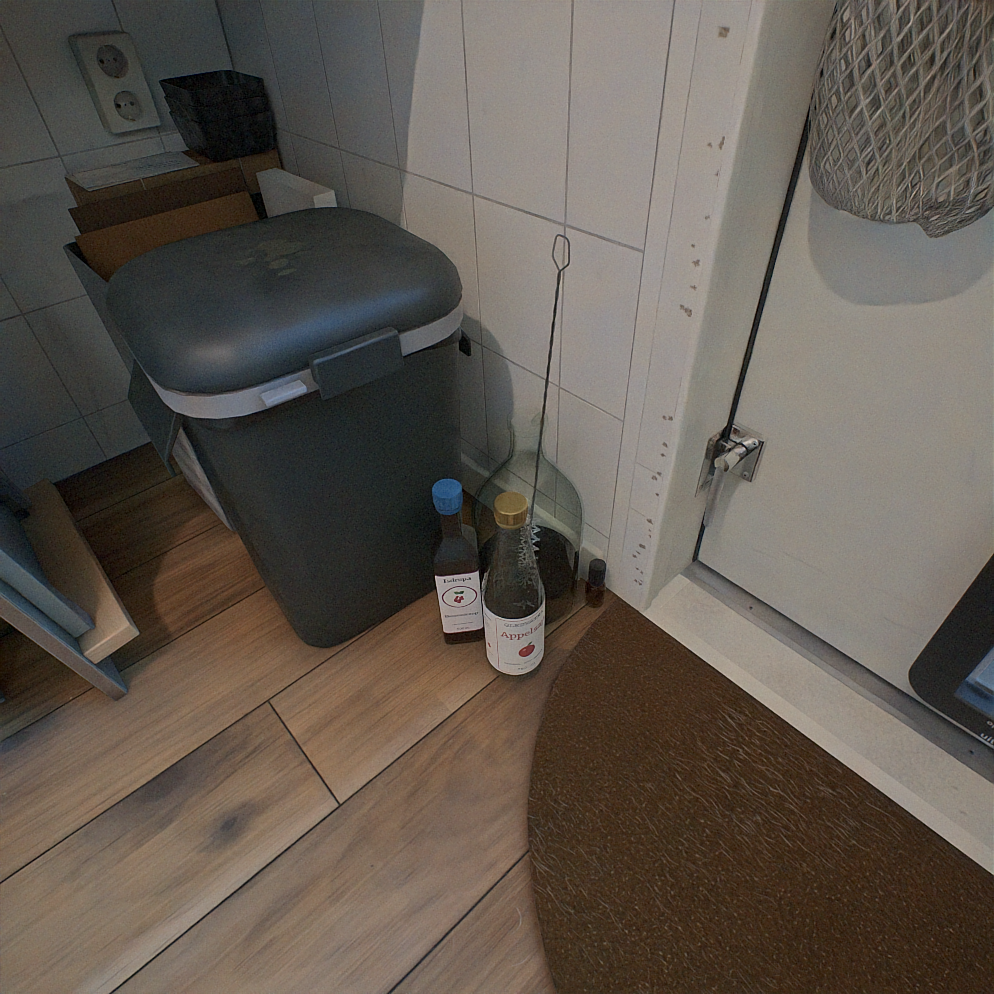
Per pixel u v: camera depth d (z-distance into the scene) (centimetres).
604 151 58.6
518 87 62.5
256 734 79.0
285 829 70.6
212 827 71.1
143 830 71.1
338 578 79.8
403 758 76.1
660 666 82.7
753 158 53.6
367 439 69.7
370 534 78.8
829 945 60.1
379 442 71.0
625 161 57.5
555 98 59.9
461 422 103.3
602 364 72.2
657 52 50.6
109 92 91.6
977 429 58.6
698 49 48.1
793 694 79.9
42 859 69.2
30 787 75.1
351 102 84.2
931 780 71.6
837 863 65.1
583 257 66.7
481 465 105.2
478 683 83.2
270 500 66.6
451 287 65.5
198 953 62.4
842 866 64.9
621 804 70.2
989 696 69.0
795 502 77.8
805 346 67.3
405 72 73.6
